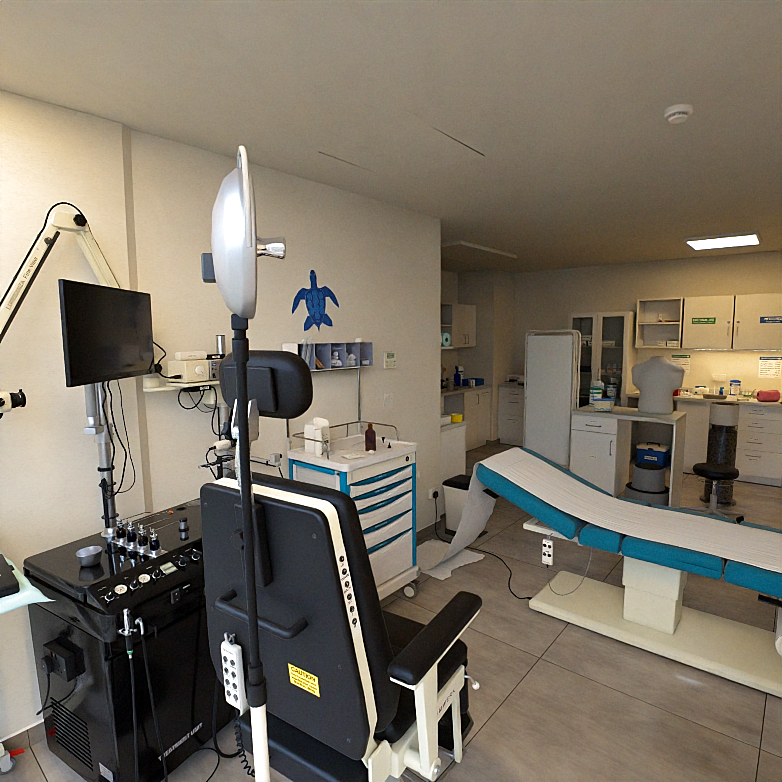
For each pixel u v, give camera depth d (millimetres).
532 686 2232
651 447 5853
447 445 4153
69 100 1791
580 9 1320
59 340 1895
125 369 1800
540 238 4632
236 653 1128
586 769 1781
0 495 1776
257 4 1292
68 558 1699
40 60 1516
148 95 1778
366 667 999
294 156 2444
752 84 1709
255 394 978
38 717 1904
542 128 2125
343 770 1096
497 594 3051
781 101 1831
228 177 657
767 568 2039
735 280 5526
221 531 1100
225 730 1986
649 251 5364
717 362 5721
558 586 2997
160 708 1632
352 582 998
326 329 3001
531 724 2007
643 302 6110
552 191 3087
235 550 1085
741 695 2126
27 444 1834
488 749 1885
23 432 1821
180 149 2236
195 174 2301
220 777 1763
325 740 1045
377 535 2718
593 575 3269
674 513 2667
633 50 1516
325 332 2997
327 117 2004
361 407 3285
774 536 2353
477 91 1794
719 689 2170
